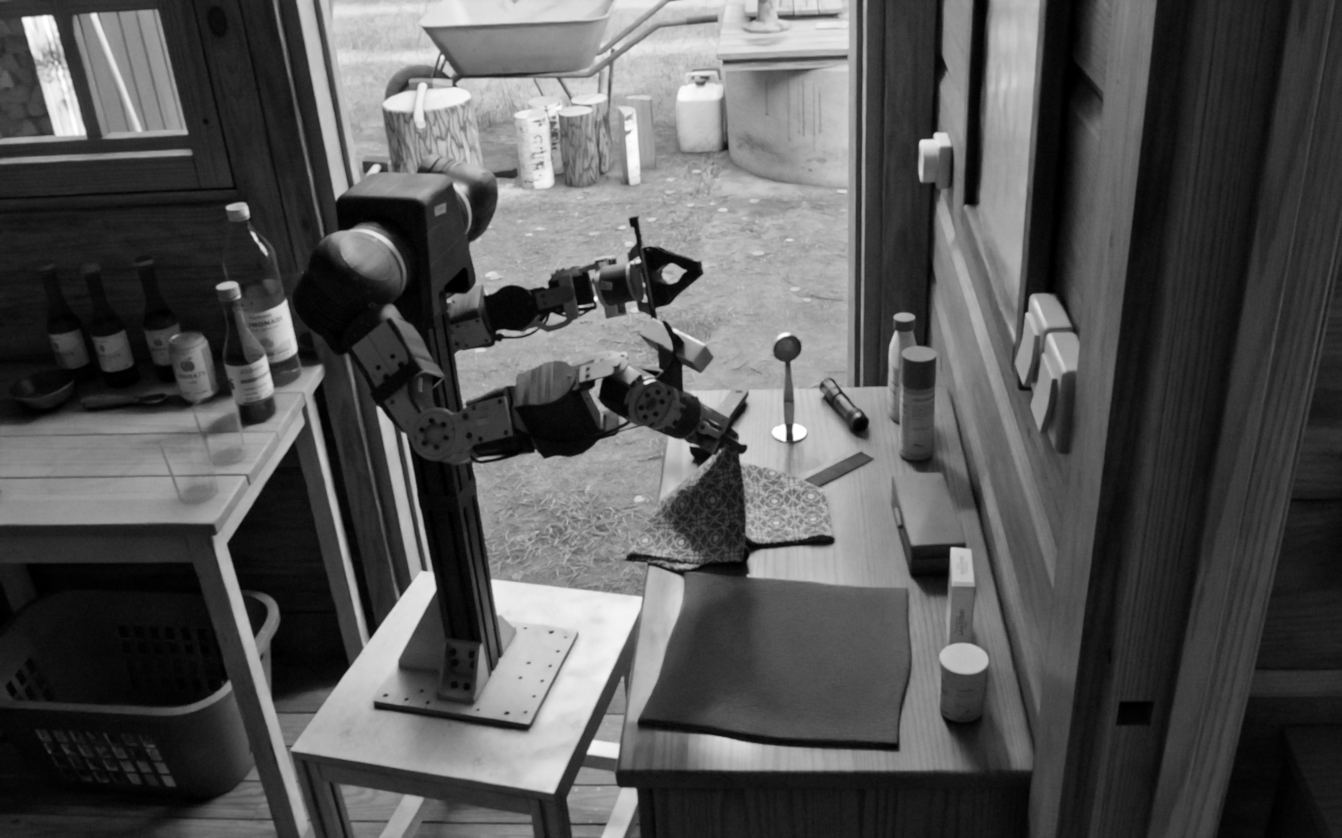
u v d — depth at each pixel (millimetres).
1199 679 948
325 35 2171
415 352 1437
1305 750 1158
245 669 2092
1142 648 952
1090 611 975
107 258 2308
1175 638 945
